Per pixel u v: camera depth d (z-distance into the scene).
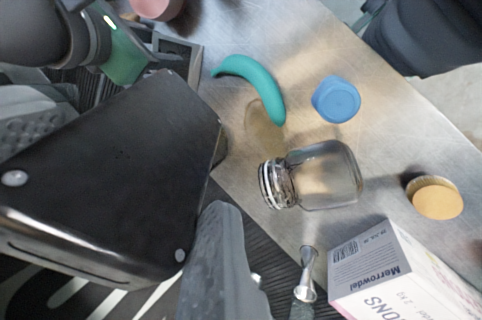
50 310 0.332
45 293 0.341
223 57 0.351
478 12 0.273
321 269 0.426
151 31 0.298
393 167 0.298
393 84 0.262
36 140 0.050
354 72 0.277
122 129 0.070
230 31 0.329
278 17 0.292
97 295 0.385
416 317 0.251
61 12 0.151
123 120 0.073
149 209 0.062
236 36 0.328
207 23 0.341
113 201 0.054
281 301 0.516
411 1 0.370
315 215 0.385
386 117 0.279
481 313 0.247
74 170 0.050
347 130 0.307
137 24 0.272
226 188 0.459
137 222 0.057
